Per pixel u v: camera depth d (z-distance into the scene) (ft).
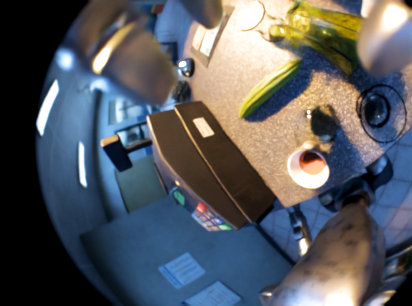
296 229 1.254
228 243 5.456
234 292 3.522
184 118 1.177
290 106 0.793
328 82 0.583
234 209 0.895
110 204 6.370
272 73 0.681
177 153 0.957
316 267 0.428
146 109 14.205
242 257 5.172
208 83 1.291
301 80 0.686
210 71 1.211
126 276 1.646
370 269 0.179
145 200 8.676
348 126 0.579
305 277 0.407
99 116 9.515
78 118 4.556
